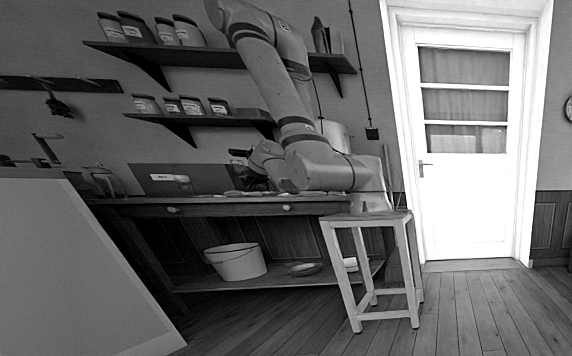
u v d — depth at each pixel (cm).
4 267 71.7
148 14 122.3
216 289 135.9
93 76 129.5
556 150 175.5
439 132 197.9
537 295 162.0
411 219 127.3
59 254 80.2
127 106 136.4
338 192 134.5
